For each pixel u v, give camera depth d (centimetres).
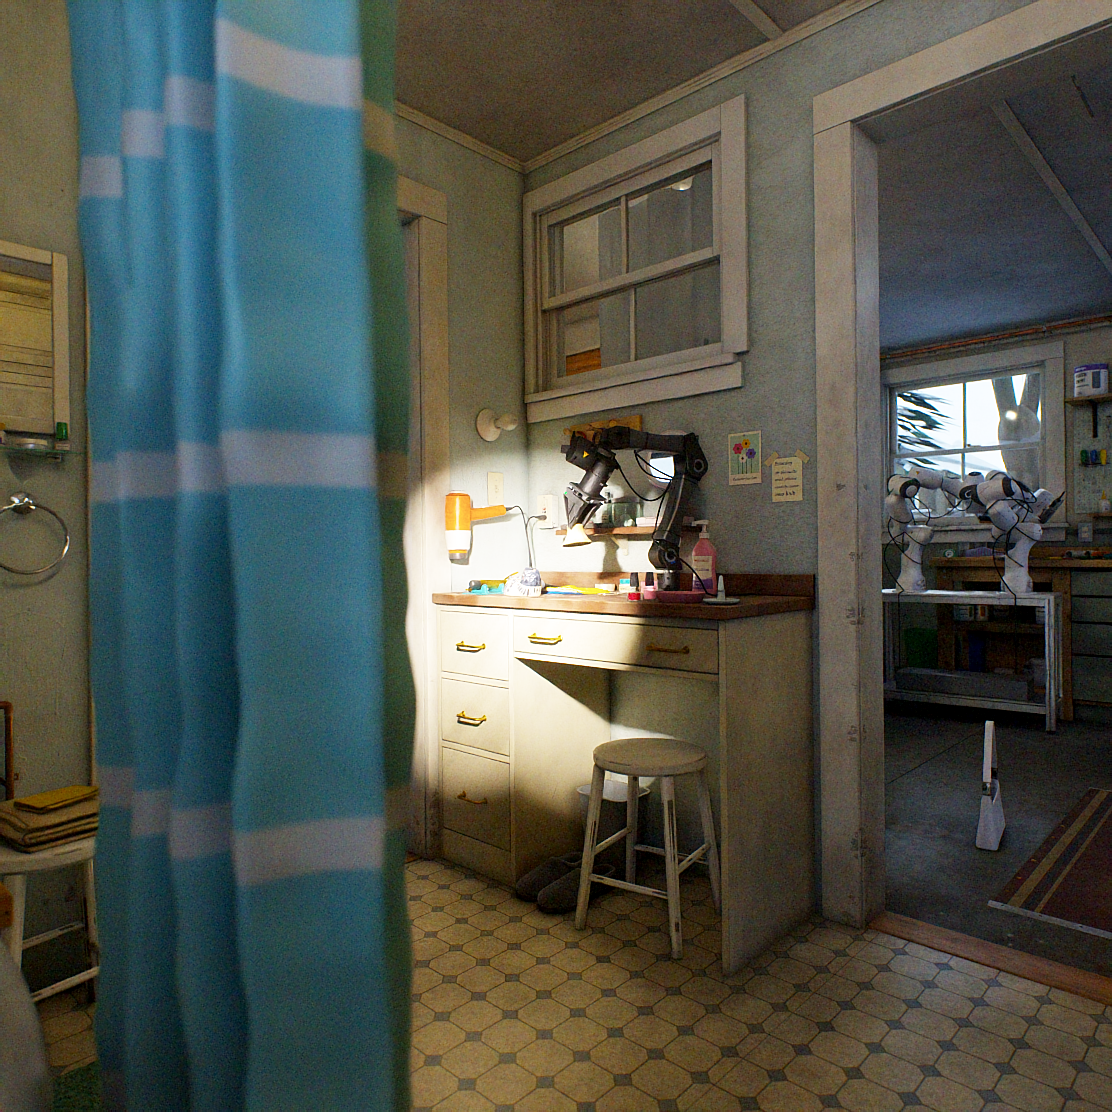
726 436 229.6
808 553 212.5
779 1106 138.2
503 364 278.5
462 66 226.8
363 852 53.8
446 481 257.0
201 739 56.3
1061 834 265.7
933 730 420.5
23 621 173.6
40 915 175.5
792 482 215.3
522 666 231.5
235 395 50.5
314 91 53.3
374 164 59.6
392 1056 54.6
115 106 67.2
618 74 231.4
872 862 207.2
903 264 389.5
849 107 201.6
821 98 206.7
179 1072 60.2
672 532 216.3
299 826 52.7
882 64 197.8
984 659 497.2
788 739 201.3
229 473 51.3
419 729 253.5
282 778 52.1
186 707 55.8
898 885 228.1
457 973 183.1
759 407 222.2
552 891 214.8
